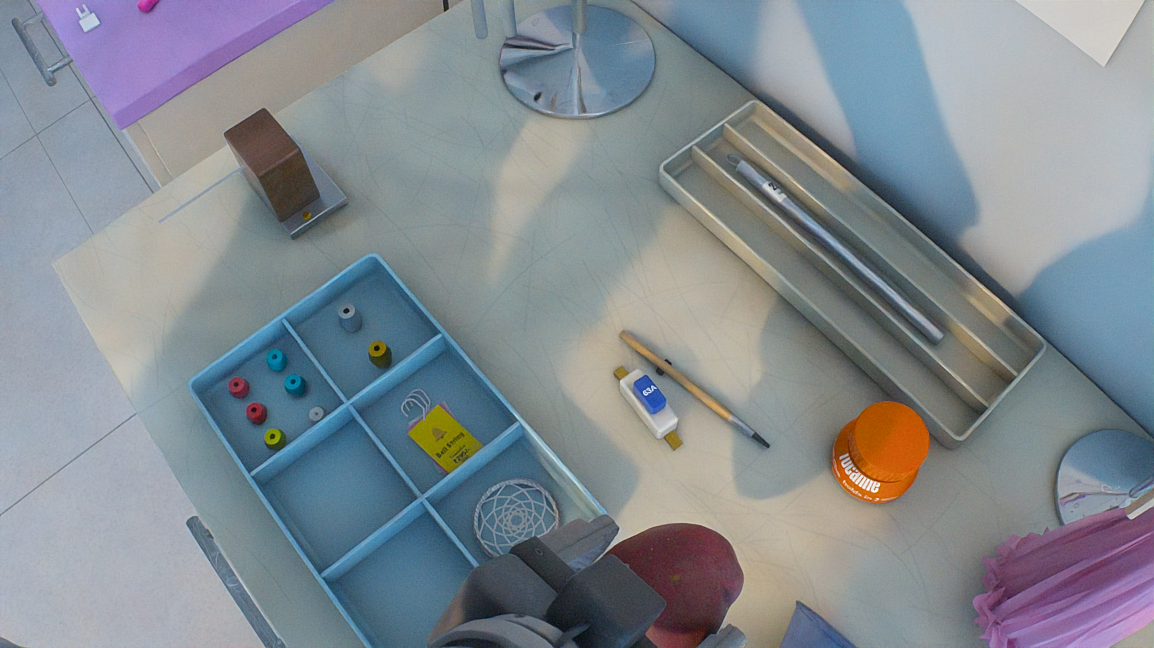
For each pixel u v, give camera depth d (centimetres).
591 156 75.1
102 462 152.5
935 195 67.4
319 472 62.1
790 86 73.8
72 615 139.1
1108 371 62.5
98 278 70.6
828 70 68.8
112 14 86.3
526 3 84.3
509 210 72.7
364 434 63.4
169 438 63.8
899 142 67.2
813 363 65.6
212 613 139.6
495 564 35.2
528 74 78.7
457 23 83.2
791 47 70.6
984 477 60.9
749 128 75.9
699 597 43.2
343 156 75.9
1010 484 60.6
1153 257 53.2
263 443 63.2
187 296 69.6
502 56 80.2
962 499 60.2
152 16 85.7
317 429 61.4
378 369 65.8
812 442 62.6
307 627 57.1
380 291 69.0
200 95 86.6
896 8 59.1
